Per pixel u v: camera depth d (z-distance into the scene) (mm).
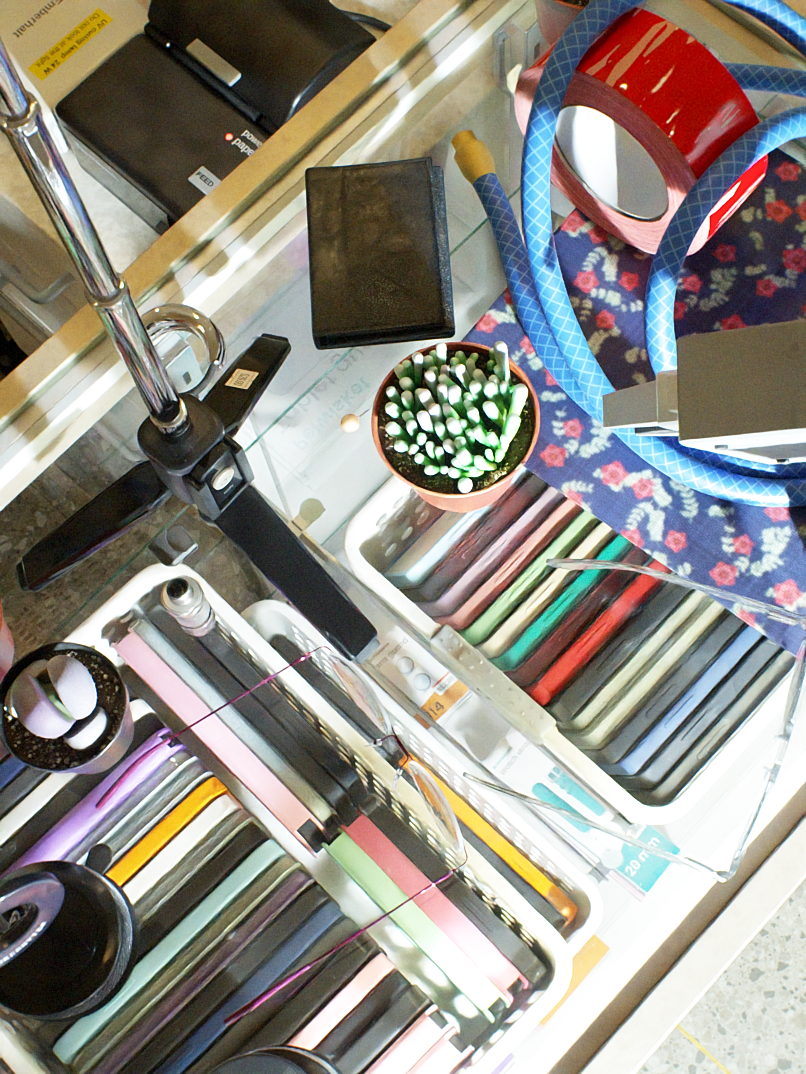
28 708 736
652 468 847
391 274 874
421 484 786
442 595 937
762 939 1681
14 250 1350
